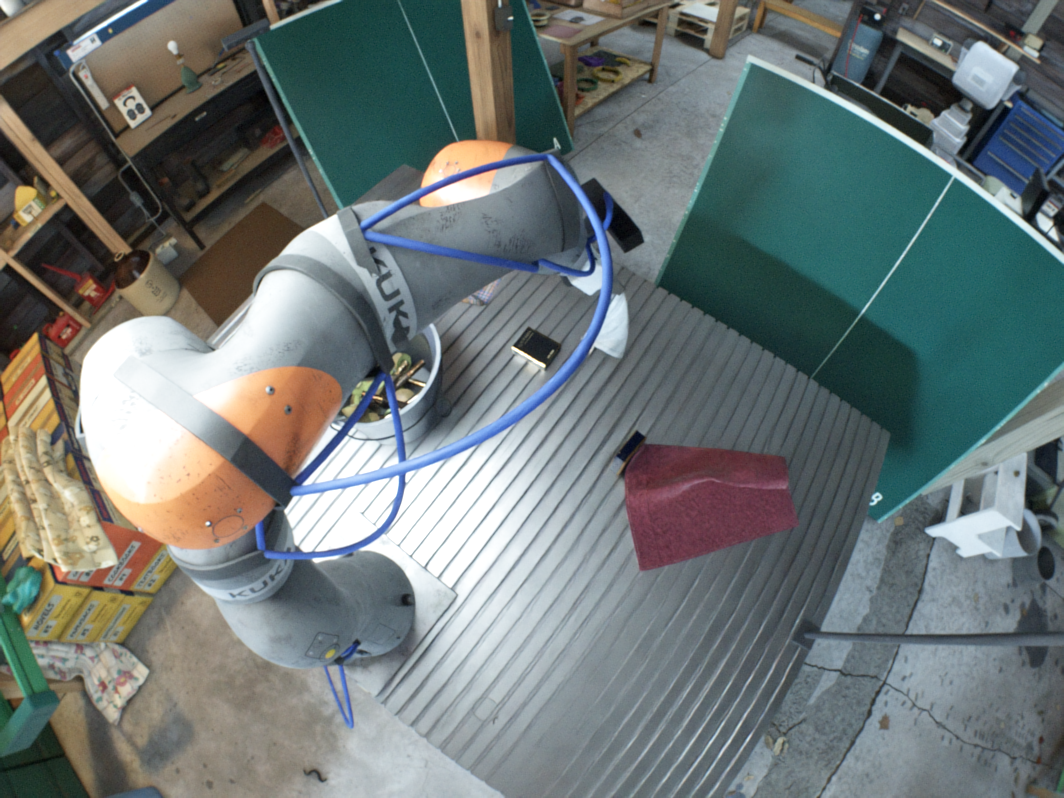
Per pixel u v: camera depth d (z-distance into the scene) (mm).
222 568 343
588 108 2909
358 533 958
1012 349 1032
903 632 1489
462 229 366
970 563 1586
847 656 1472
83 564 1081
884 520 1731
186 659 1461
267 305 287
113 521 1240
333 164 1977
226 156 2662
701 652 849
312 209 2656
